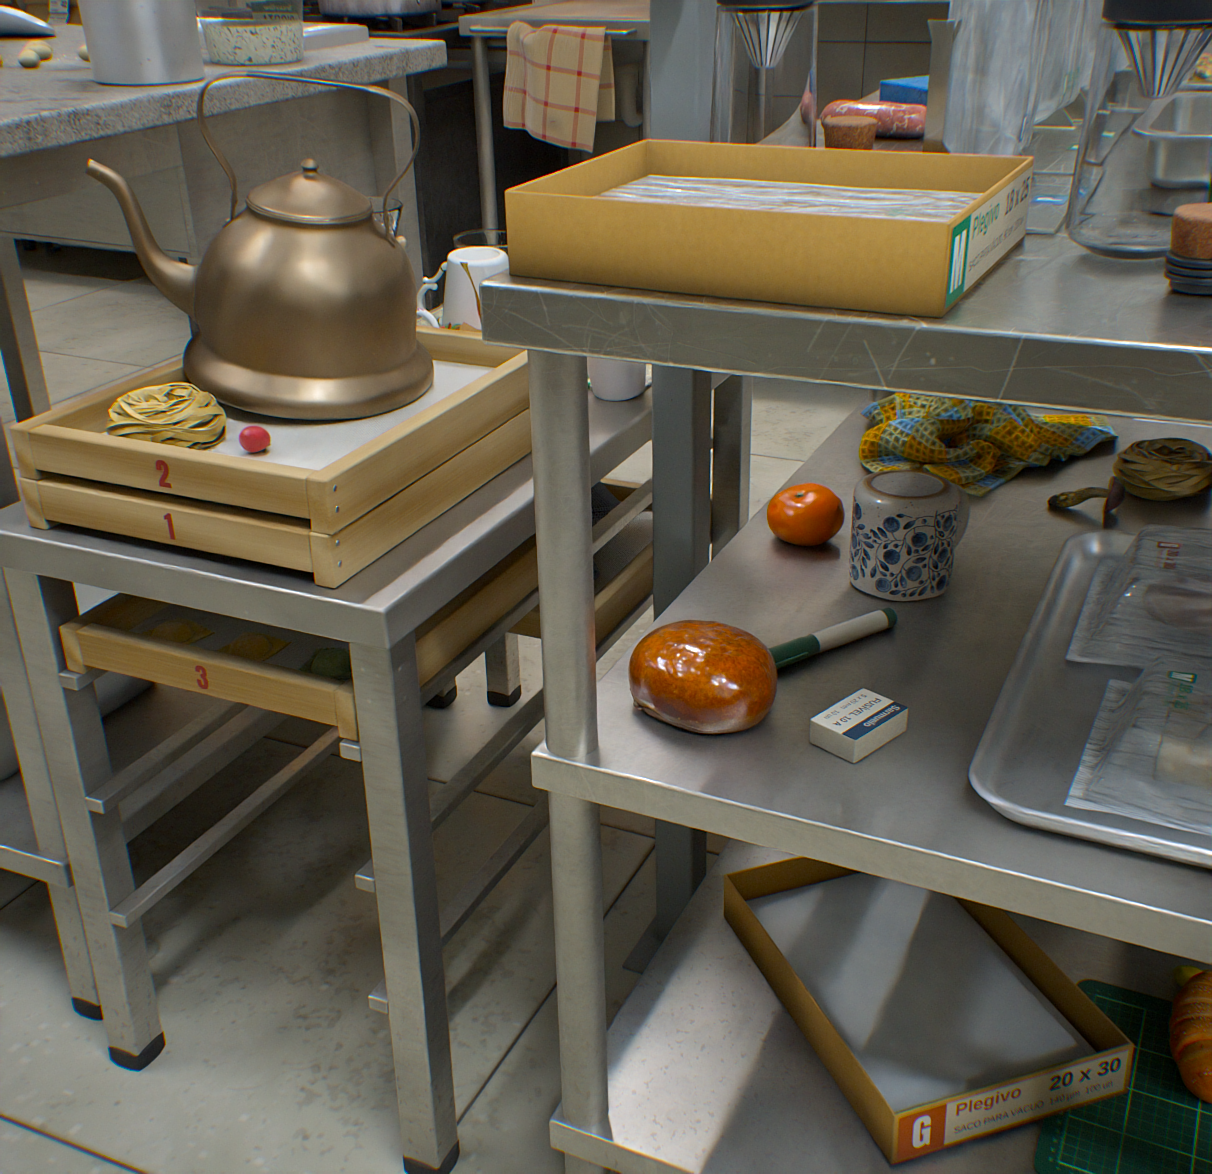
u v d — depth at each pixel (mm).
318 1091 1434
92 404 1212
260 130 1568
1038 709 1053
